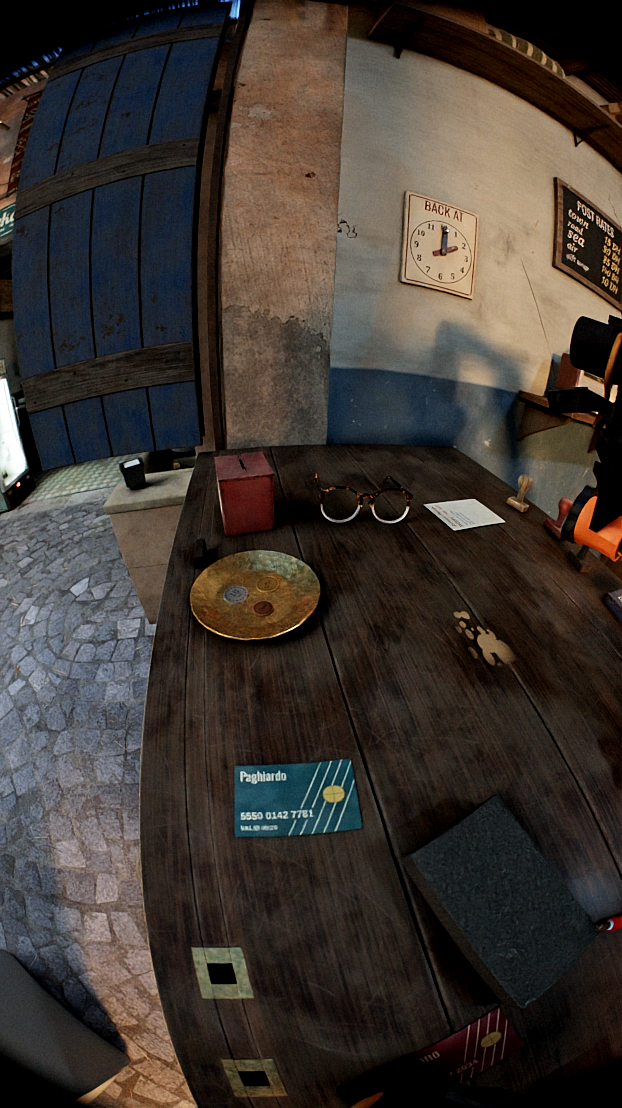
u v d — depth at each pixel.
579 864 0.132
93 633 1.339
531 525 0.522
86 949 0.359
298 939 0.118
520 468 0.949
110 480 2.714
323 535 0.456
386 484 0.605
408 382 0.722
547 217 0.413
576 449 0.940
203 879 0.145
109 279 0.433
